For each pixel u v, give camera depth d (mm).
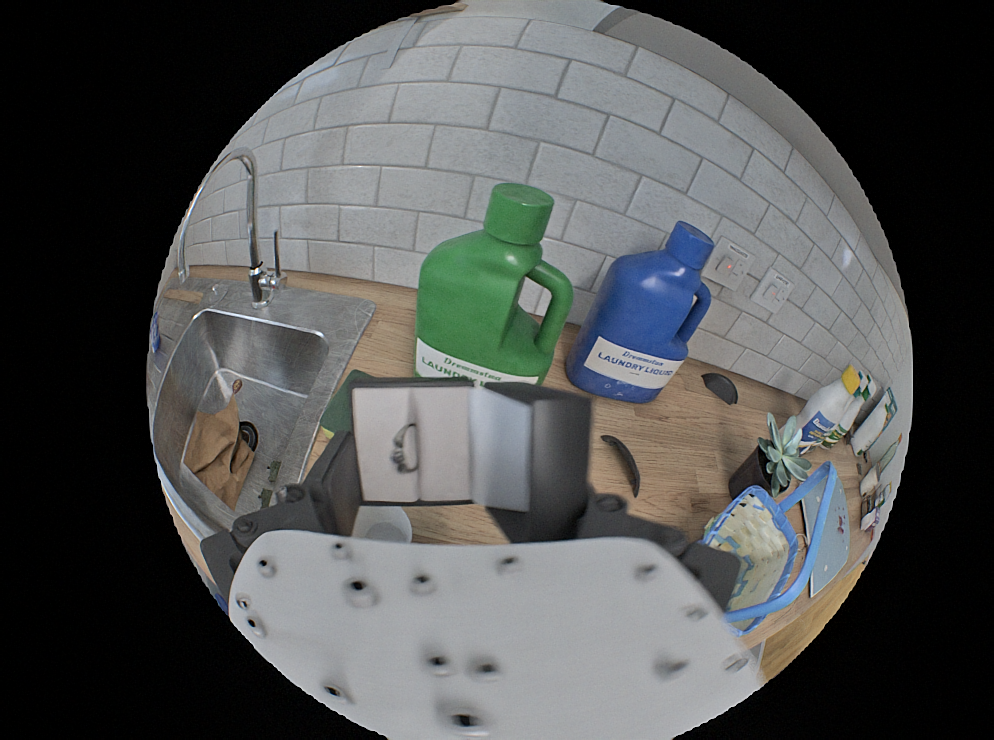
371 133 364
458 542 354
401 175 430
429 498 135
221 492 381
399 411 128
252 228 354
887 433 664
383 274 570
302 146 348
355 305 532
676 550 83
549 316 364
